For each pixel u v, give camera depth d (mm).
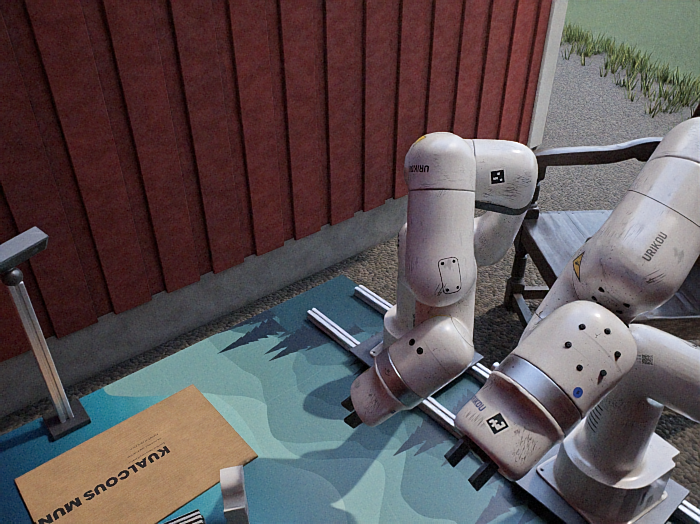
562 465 819
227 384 1057
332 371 1083
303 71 2197
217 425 971
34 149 1699
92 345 2105
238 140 2157
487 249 899
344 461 914
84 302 2001
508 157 732
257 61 2053
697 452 1855
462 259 660
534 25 3049
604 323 475
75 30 1643
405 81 2572
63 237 1861
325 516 835
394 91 2580
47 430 972
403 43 2471
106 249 1973
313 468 903
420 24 2491
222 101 2027
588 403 467
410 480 884
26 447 943
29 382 2006
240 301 2485
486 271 2722
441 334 664
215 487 876
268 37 2064
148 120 1883
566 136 4173
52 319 1951
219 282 2367
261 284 2525
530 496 836
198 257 2256
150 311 2207
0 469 909
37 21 1576
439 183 651
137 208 2005
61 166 1786
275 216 2401
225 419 987
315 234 2615
